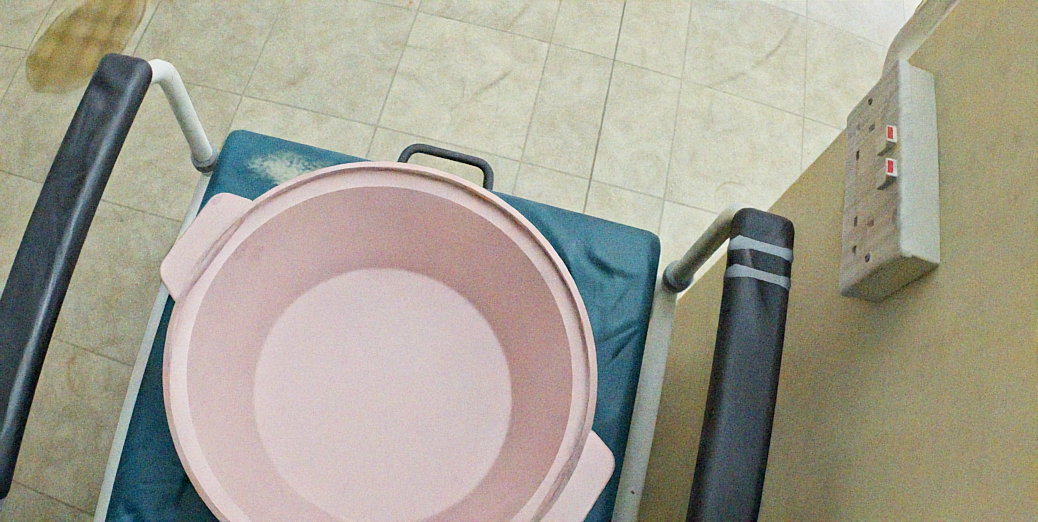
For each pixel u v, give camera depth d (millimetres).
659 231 1365
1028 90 382
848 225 536
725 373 524
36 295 477
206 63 1366
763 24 1553
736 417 513
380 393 671
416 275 710
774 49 1535
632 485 753
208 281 586
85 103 528
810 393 604
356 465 648
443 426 669
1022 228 369
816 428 575
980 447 362
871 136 525
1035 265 351
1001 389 357
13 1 1364
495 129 1390
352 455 650
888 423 469
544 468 582
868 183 516
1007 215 387
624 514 743
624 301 731
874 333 522
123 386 1158
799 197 735
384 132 1362
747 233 560
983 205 414
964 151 447
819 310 628
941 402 413
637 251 749
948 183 461
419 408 671
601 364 708
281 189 604
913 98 492
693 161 1420
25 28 1347
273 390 659
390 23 1439
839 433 534
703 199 1397
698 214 1386
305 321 683
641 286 738
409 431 664
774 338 535
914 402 444
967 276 418
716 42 1519
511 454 646
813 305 643
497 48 1447
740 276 549
